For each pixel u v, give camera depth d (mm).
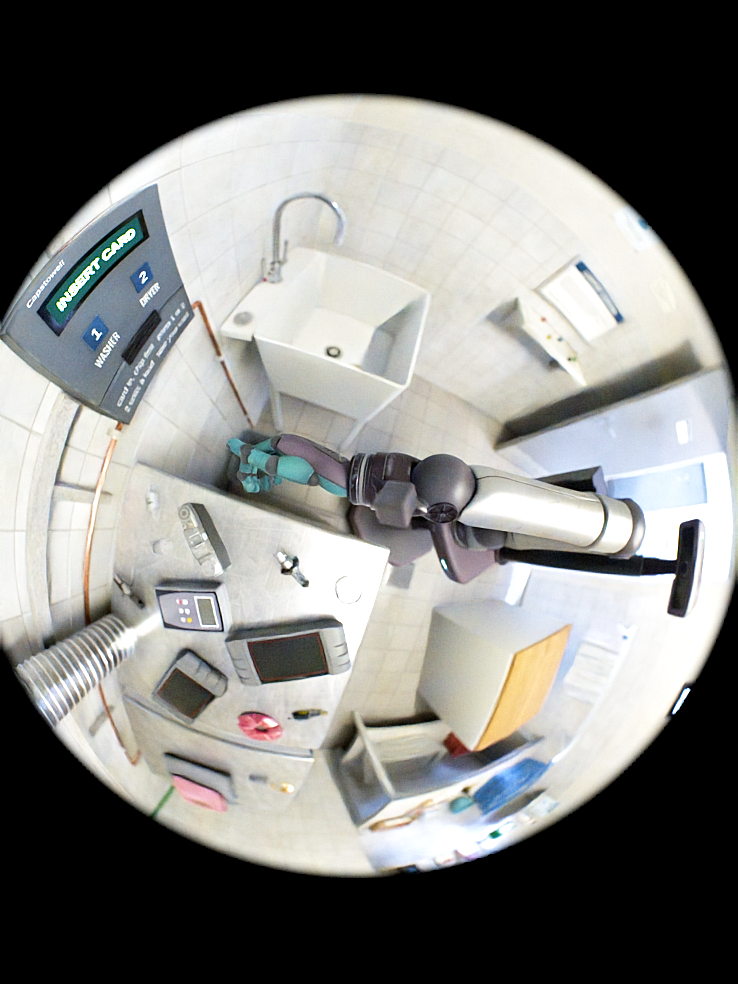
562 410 1341
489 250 588
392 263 842
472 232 534
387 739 1049
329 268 728
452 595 1551
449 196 394
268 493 1333
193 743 266
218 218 229
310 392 834
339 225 364
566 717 670
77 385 127
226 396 810
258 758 308
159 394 418
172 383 452
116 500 358
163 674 300
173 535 362
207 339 513
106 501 301
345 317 981
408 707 1362
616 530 187
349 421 1506
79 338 98
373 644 1371
